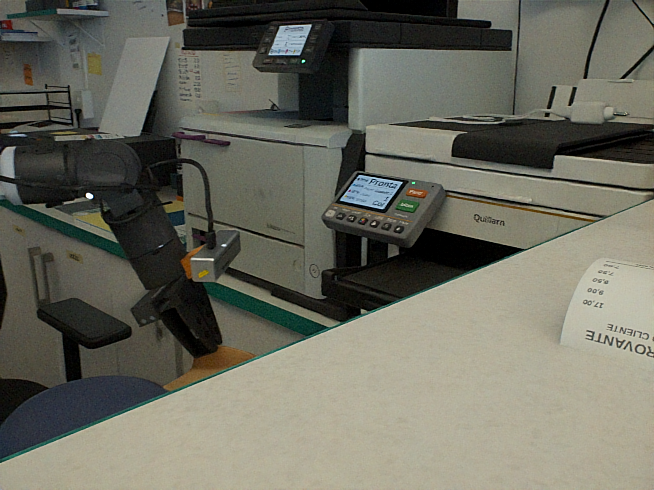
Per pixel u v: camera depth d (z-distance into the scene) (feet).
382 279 2.720
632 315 0.751
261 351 3.865
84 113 8.852
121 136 7.048
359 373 0.727
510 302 0.941
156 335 4.778
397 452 0.581
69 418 0.761
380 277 2.745
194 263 2.073
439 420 0.633
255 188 3.685
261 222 3.708
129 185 2.079
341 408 0.654
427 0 4.099
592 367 0.743
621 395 0.681
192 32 3.949
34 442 0.718
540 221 2.481
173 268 2.183
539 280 1.035
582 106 3.095
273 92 6.214
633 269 0.800
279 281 3.698
